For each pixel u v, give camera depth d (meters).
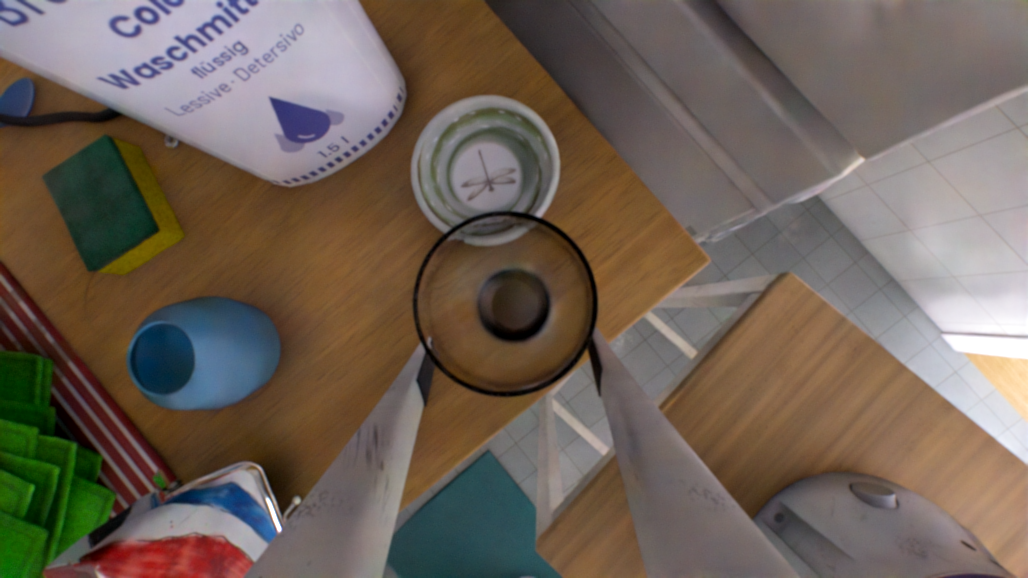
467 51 0.268
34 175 0.294
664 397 0.391
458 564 1.148
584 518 0.372
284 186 0.277
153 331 0.234
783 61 0.196
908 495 0.318
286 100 0.192
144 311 0.283
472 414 0.260
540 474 0.536
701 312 1.116
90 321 0.287
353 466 0.128
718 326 1.110
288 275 0.274
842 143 0.214
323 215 0.273
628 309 0.254
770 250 1.104
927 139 0.771
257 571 0.102
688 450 0.122
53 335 0.287
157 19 0.133
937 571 0.252
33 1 0.114
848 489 0.325
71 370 0.285
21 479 0.234
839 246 1.089
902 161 0.840
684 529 0.101
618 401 0.143
